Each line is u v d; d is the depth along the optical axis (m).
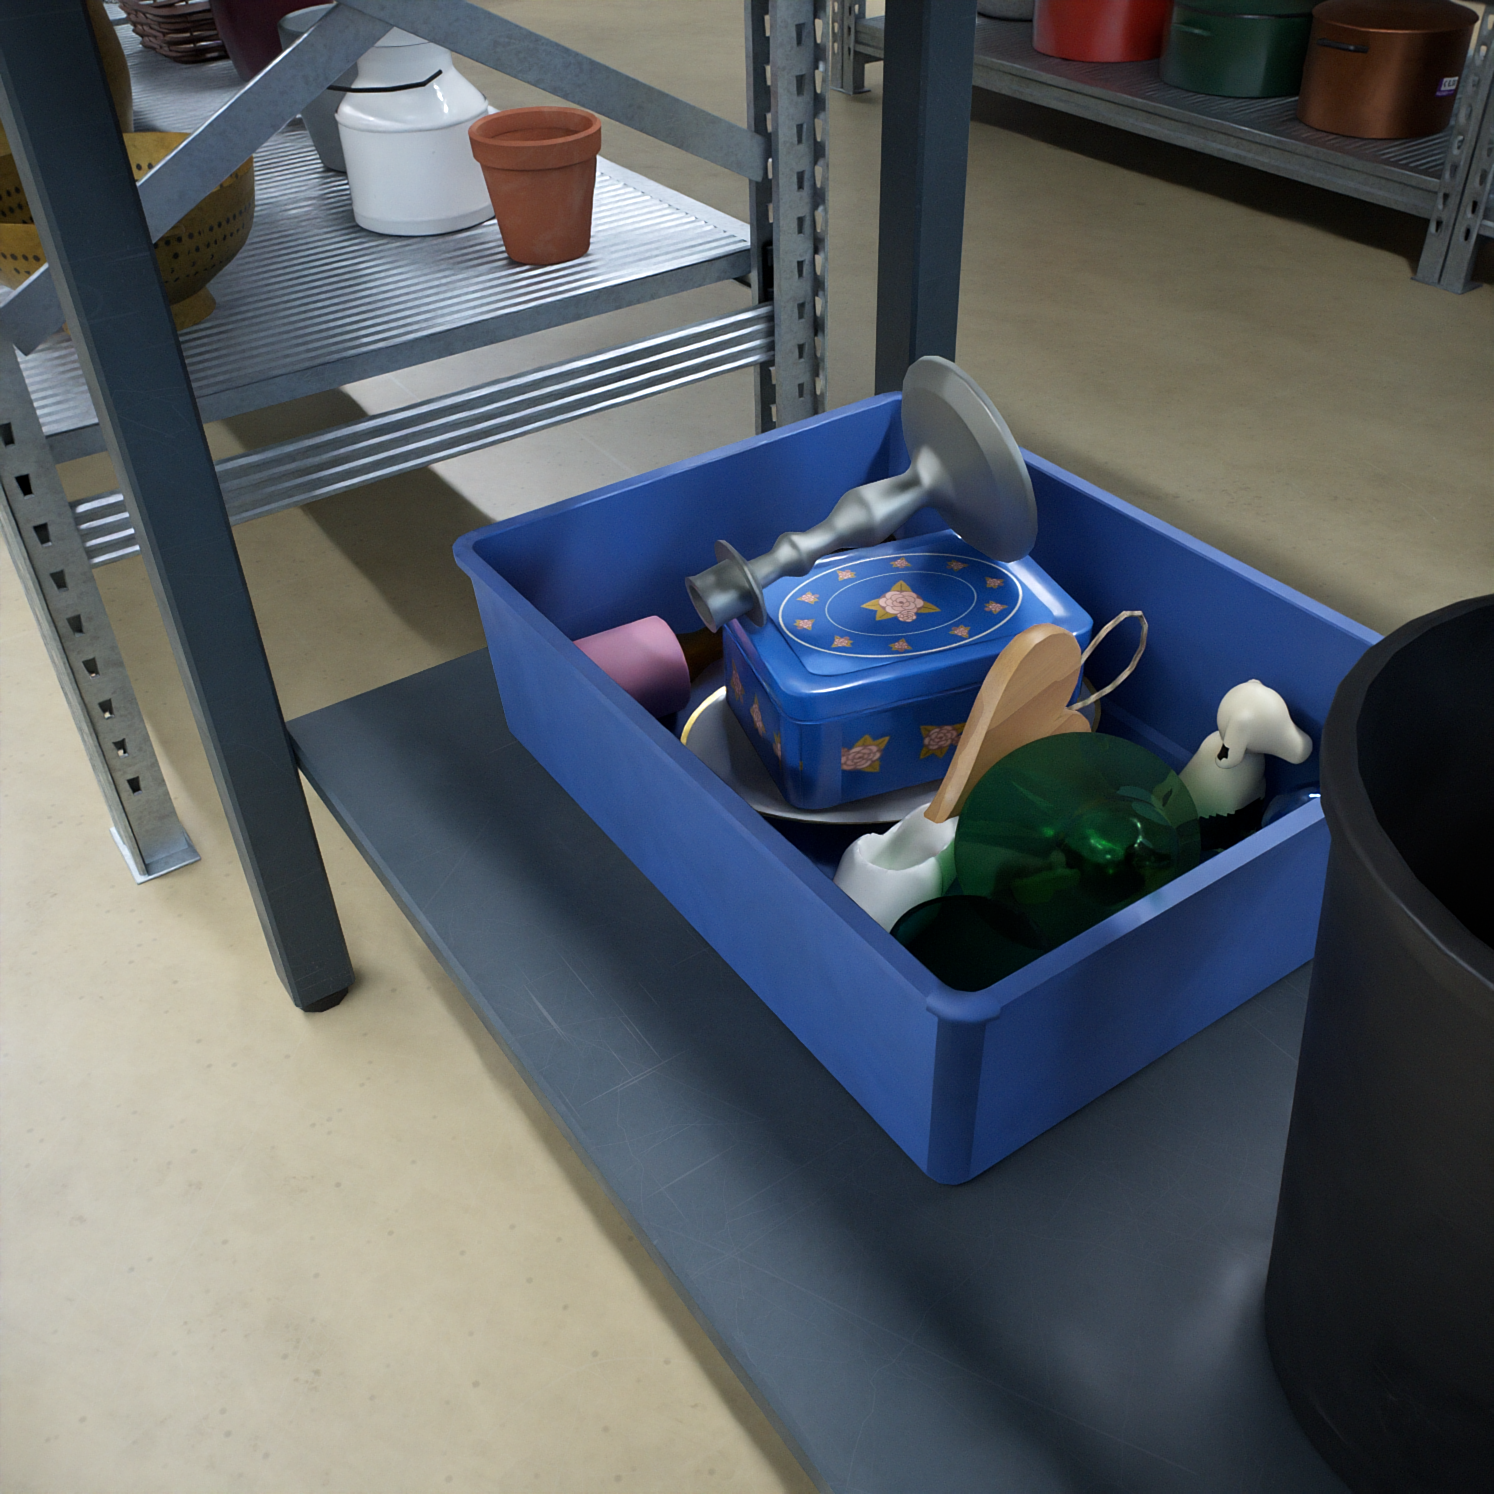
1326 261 1.924
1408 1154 0.385
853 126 2.482
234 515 0.975
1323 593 1.294
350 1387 0.740
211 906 1.020
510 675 0.785
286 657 1.263
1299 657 0.707
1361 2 1.915
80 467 1.560
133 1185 0.840
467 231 1.185
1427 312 1.781
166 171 0.853
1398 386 1.620
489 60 0.920
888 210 0.909
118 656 0.962
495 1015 0.669
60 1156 0.857
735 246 1.139
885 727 0.717
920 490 0.737
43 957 0.986
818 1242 0.571
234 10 1.519
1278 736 0.688
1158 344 1.730
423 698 0.865
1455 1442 0.428
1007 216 2.100
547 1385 0.738
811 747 0.711
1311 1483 0.493
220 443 1.596
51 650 0.943
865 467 0.904
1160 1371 0.525
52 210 0.621
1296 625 0.702
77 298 0.644
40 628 0.955
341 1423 0.725
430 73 1.133
